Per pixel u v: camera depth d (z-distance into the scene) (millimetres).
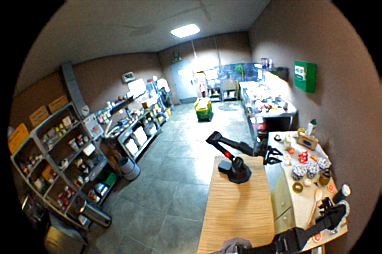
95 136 1764
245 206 687
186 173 2084
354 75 224
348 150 412
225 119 3420
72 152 1349
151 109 3105
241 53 3639
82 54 1151
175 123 3948
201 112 3508
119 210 1566
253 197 724
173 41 3296
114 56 2284
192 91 5119
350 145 390
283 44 1192
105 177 2157
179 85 5058
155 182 2032
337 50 292
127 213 1515
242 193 777
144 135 2963
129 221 1386
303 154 744
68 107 1332
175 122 4016
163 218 1418
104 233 1140
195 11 1368
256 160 995
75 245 596
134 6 724
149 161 2581
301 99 1180
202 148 2572
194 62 4281
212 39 3536
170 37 2737
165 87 4908
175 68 4585
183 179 1983
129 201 1726
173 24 1809
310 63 695
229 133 2804
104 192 1774
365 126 217
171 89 5253
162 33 2197
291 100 1493
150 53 3804
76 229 1008
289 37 941
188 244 1060
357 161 293
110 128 2474
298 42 804
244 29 2786
